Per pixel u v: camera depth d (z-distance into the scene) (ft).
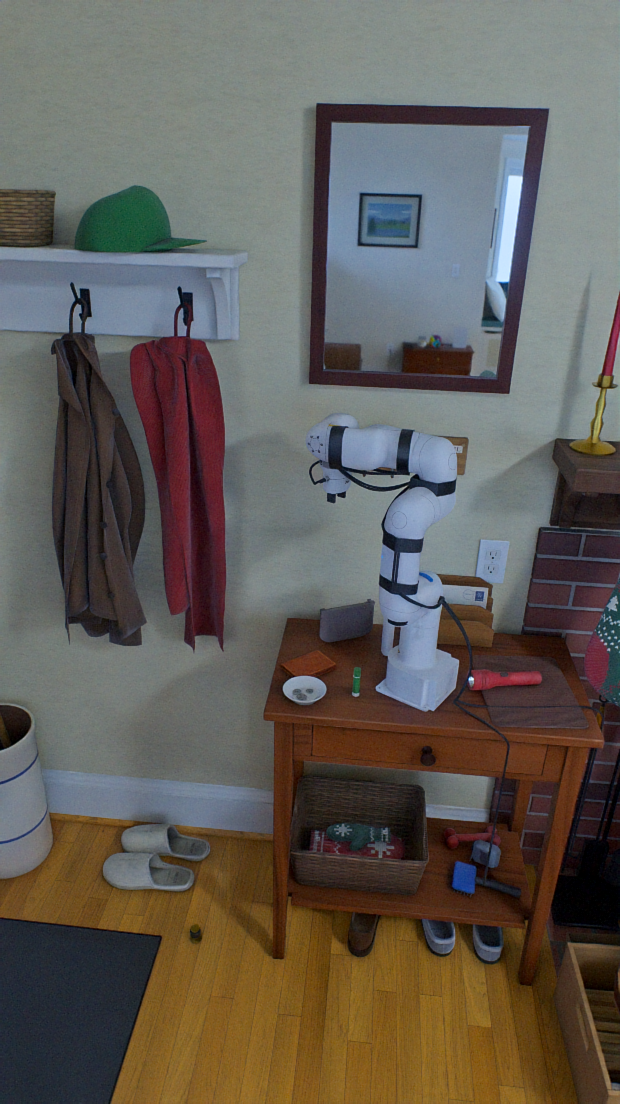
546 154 4.760
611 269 5.011
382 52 4.610
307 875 6.121
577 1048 5.420
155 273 5.252
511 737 5.006
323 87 4.721
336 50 4.629
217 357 5.526
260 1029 5.766
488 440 5.596
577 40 4.486
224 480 5.942
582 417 5.454
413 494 4.532
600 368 5.294
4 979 6.054
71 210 5.183
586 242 4.956
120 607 5.915
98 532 5.677
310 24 4.583
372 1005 5.964
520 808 6.712
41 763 7.439
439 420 5.567
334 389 5.544
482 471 5.704
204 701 6.907
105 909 6.698
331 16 4.555
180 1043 5.652
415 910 6.015
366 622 5.984
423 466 4.620
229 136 4.892
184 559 5.820
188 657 6.711
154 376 5.362
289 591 6.319
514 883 6.281
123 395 5.721
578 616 6.051
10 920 6.550
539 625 6.121
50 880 6.964
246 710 6.904
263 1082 5.417
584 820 6.964
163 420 5.464
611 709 6.403
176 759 7.243
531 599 6.026
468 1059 5.602
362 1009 5.932
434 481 4.639
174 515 5.644
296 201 5.021
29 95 4.900
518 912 6.023
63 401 5.413
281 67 4.696
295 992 6.045
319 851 6.345
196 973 6.170
